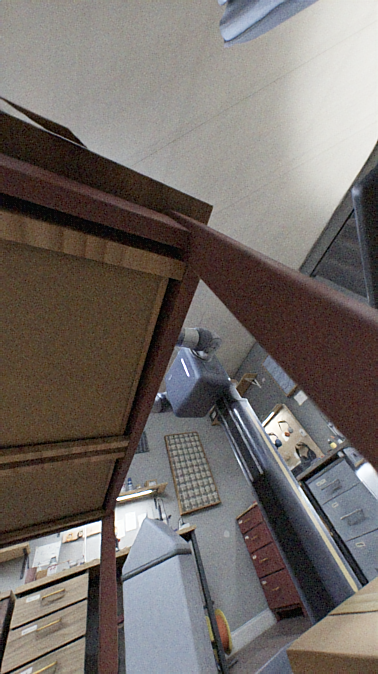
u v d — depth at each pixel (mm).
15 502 539
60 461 453
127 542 2096
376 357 77
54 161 266
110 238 245
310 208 2121
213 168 1659
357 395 81
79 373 349
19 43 1074
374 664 155
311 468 1587
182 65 1287
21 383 325
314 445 2187
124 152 1444
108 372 367
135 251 240
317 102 1608
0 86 1134
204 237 213
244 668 1425
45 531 665
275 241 2227
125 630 1097
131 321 319
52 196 187
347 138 1829
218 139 1559
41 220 202
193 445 3138
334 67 1513
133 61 1220
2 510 543
